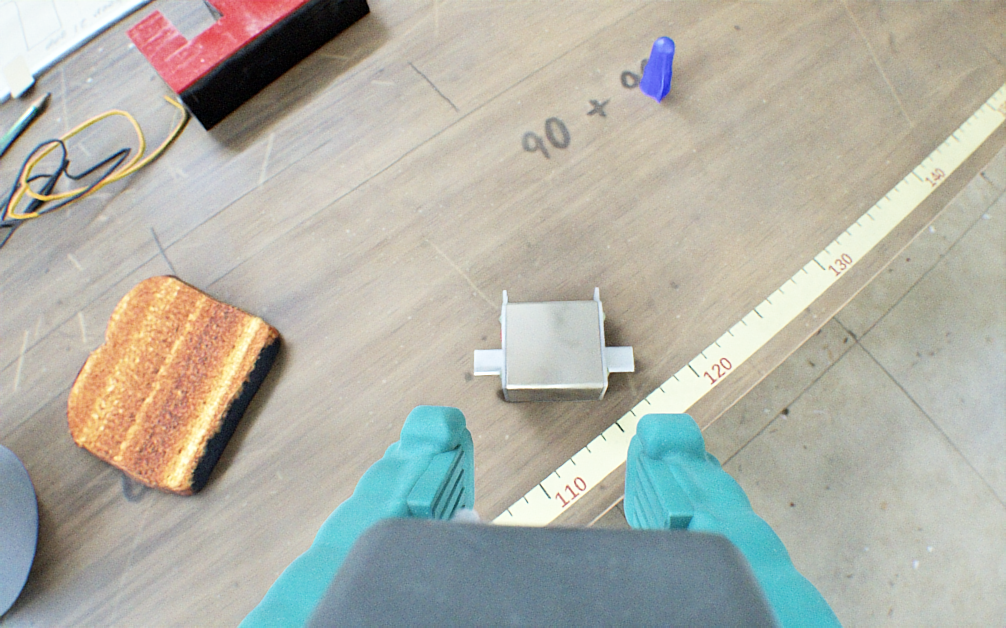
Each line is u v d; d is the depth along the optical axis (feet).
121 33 1.384
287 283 1.067
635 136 1.140
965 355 3.521
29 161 1.243
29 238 1.157
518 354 0.881
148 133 1.238
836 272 1.003
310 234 1.104
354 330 1.022
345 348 1.011
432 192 1.121
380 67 1.255
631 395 0.947
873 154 1.092
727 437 3.449
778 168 1.092
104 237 1.139
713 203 1.072
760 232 1.043
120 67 1.333
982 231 3.843
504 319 0.907
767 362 0.952
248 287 1.069
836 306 0.980
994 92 1.139
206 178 1.174
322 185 1.145
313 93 1.240
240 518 0.911
